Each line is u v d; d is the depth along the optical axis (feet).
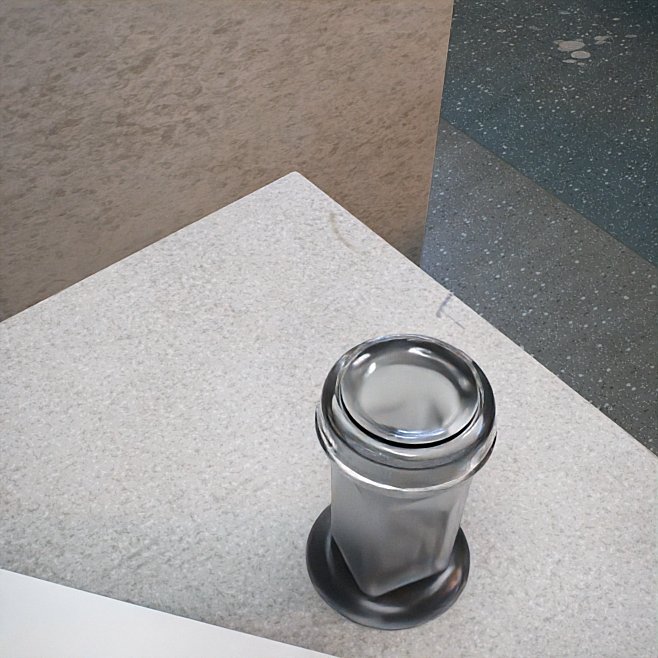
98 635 1.374
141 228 3.487
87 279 1.794
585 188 6.066
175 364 1.685
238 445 1.592
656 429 5.007
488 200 5.970
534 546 1.501
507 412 1.649
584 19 7.152
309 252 1.852
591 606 1.445
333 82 3.473
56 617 1.388
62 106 3.056
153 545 1.481
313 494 1.543
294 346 1.717
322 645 1.396
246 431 1.609
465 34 6.984
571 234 5.822
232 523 1.508
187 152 3.376
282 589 1.446
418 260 4.266
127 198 3.380
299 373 1.683
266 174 3.593
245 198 1.933
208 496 1.534
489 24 7.068
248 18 3.162
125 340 1.712
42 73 2.959
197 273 1.811
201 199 3.528
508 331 5.360
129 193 3.371
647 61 6.874
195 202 3.524
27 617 1.386
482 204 5.947
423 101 3.718
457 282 5.561
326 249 1.858
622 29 7.095
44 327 1.723
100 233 3.419
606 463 1.595
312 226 1.893
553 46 6.937
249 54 3.247
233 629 1.406
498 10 7.178
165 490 1.538
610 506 1.548
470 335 1.746
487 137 6.320
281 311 1.764
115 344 1.706
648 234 5.845
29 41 2.878
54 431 1.596
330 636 1.405
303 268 1.828
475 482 1.566
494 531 1.515
